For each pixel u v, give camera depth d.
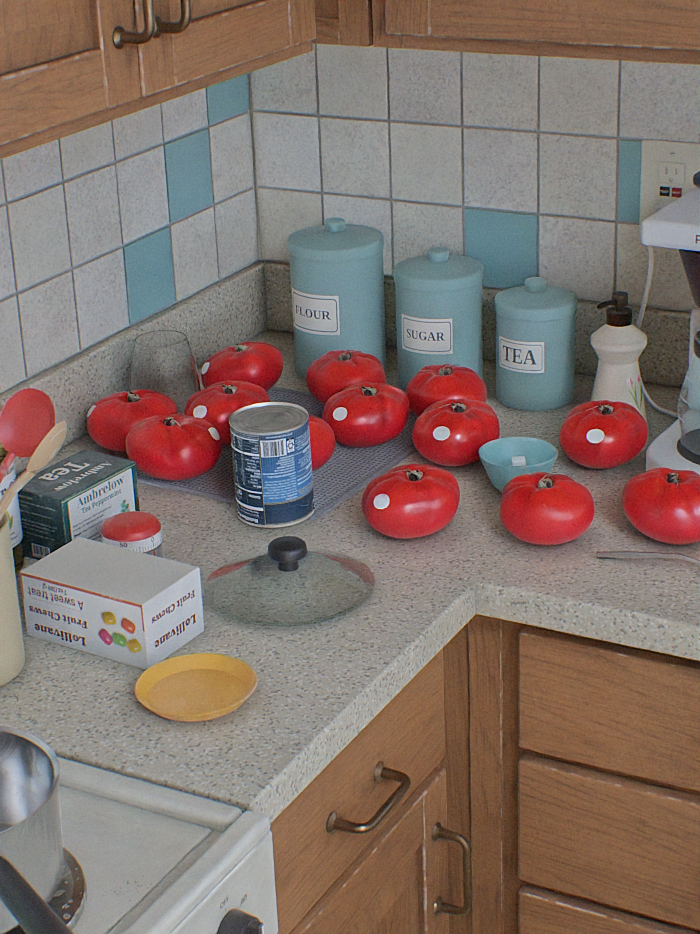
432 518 1.885
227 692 1.623
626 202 2.268
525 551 1.880
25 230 2.086
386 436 2.123
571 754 1.876
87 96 1.629
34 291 2.118
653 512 1.850
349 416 2.107
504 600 1.810
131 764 1.524
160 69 1.724
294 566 1.796
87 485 1.882
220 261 2.475
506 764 1.948
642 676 1.799
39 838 1.305
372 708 1.642
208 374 2.288
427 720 1.837
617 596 1.778
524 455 2.052
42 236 2.116
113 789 1.494
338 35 2.041
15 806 1.421
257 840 1.431
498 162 2.333
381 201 2.437
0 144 1.533
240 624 1.752
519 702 1.885
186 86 1.805
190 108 2.351
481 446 2.068
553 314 2.202
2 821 1.432
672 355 2.298
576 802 1.895
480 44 1.962
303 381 2.386
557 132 2.280
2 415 1.658
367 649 1.696
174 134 2.327
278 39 1.909
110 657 1.693
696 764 1.806
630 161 2.245
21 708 1.617
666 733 1.810
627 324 2.118
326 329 2.339
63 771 1.519
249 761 1.521
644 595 1.778
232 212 2.483
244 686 1.630
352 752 1.688
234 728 1.572
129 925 1.342
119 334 2.281
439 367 2.212
